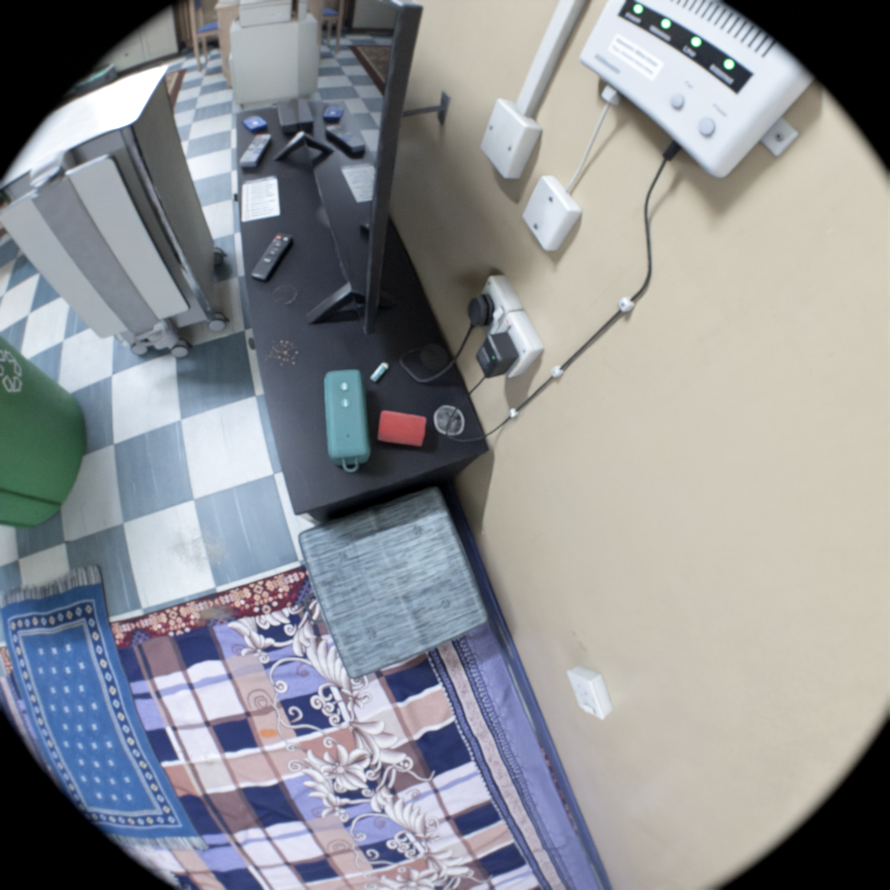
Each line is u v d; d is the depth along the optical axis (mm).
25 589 719
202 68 1847
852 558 174
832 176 117
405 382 750
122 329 839
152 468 1008
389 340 771
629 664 501
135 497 964
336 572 741
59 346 1000
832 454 186
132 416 1032
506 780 959
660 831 451
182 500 1010
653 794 472
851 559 175
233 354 1196
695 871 328
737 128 146
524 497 707
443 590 778
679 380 316
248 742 824
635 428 391
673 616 392
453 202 600
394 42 206
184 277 899
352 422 617
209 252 1132
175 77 1739
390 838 804
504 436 712
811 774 174
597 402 440
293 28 1260
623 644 508
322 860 716
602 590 534
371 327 665
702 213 229
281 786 796
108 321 780
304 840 735
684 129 182
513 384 622
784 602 240
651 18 138
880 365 135
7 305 939
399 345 773
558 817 931
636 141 250
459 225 610
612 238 330
